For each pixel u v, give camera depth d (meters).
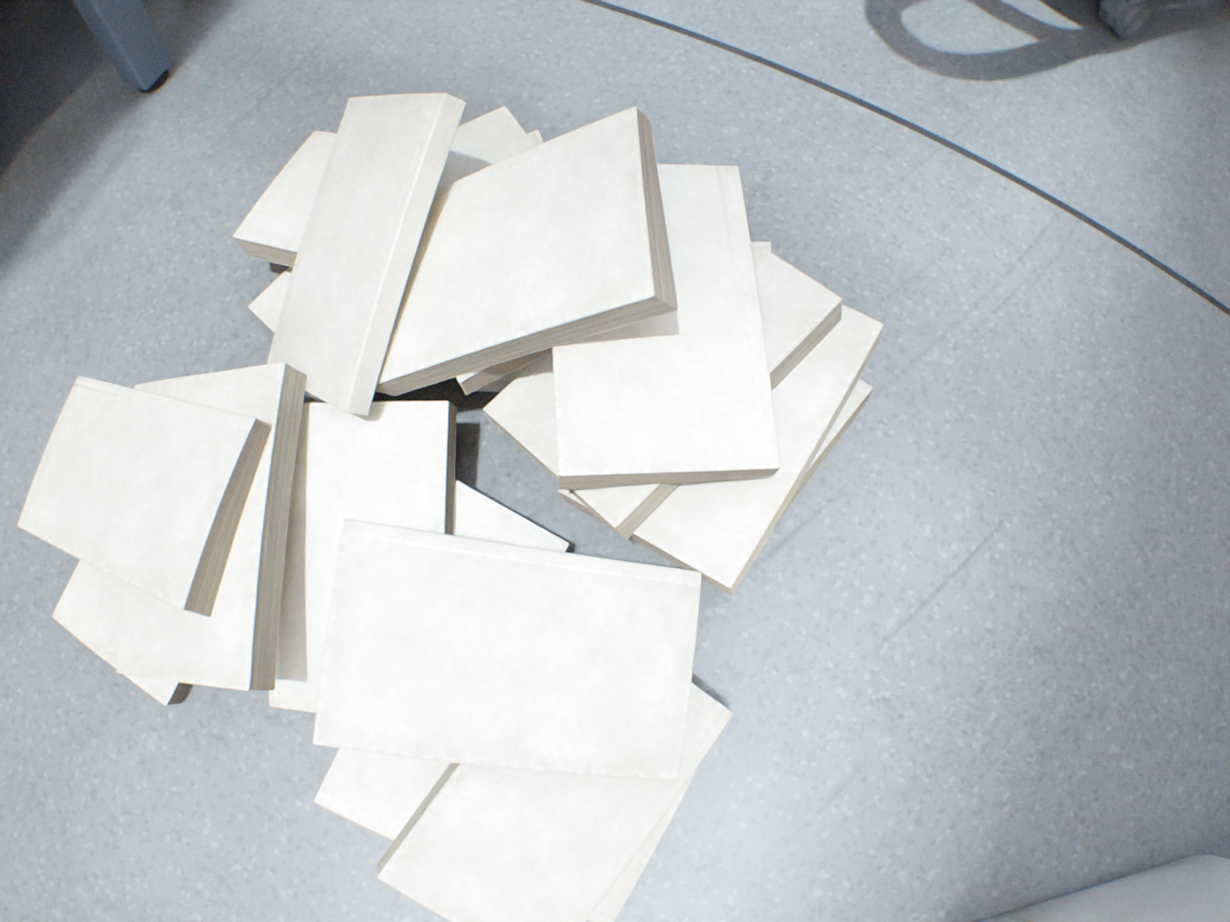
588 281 0.381
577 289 0.384
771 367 0.439
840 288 0.560
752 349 0.424
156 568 0.398
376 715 0.368
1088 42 0.651
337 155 0.468
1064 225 0.579
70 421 0.456
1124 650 0.479
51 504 0.438
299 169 0.539
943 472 0.519
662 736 0.405
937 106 0.615
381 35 0.649
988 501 0.512
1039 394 0.535
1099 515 0.508
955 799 0.456
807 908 0.439
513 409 0.460
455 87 0.624
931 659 0.483
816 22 0.645
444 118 0.409
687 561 0.428
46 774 0.462
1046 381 0.538
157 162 0.615
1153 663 0.475
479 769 0.399
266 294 0.551
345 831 0.456
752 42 0.636
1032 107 0.618
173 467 0.416
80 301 0.574
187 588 0.388
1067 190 0.590
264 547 0.411
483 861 0.393
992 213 0.581
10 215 0.609
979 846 0.446
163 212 0.597
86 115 0.642
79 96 0.652
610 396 0.411
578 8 0.652
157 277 0.577
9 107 0.658
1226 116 0.629
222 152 0.613
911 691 0.477
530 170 0.413
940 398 0.535
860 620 0.491
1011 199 0.586
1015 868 0.440
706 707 0.436
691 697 0.434
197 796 0.461
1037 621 0.487
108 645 0.444
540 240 0.400
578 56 0.632
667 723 0.407
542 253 0.398
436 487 0.454
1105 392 0.535
